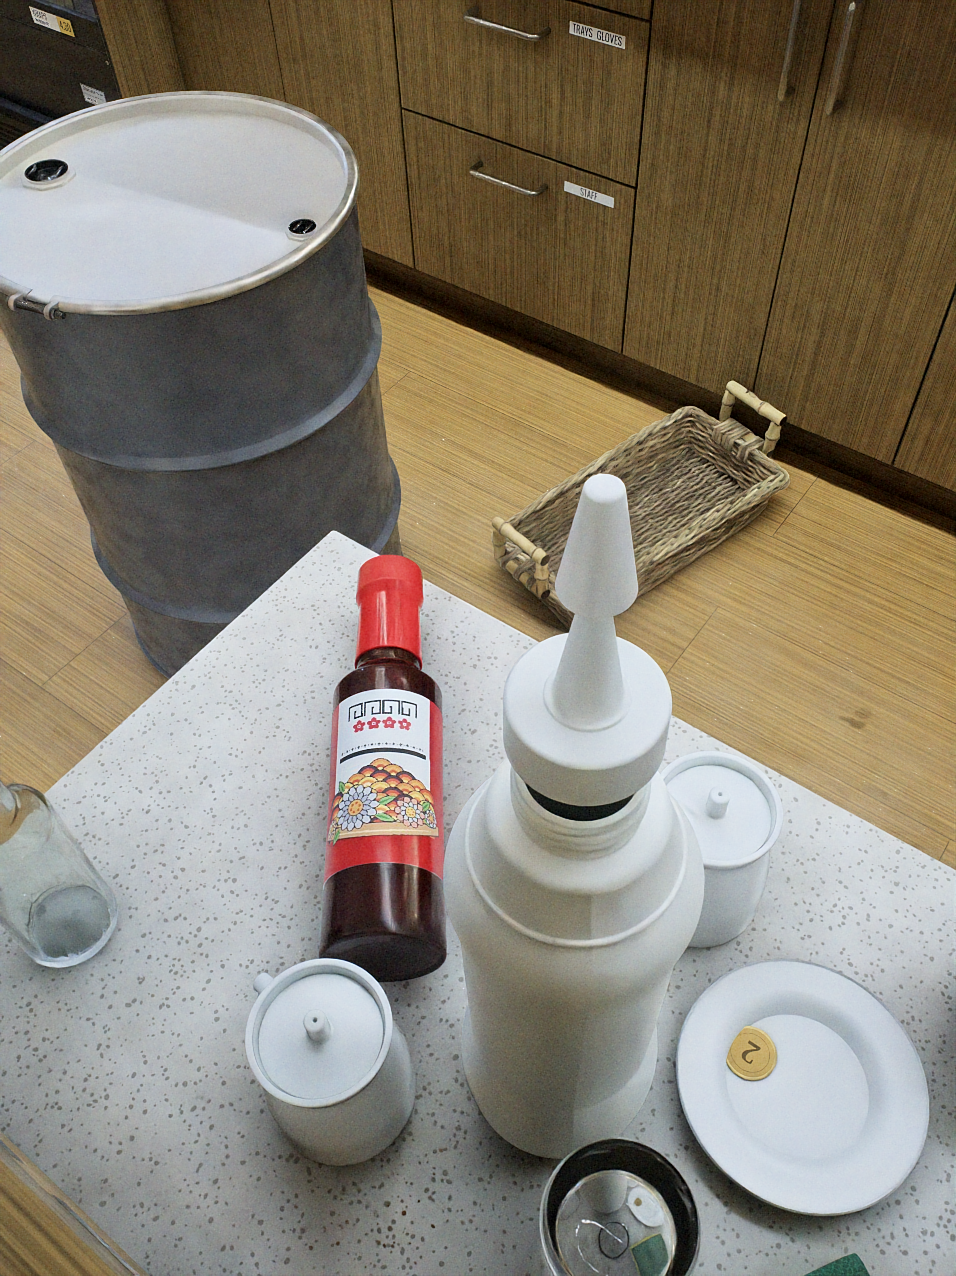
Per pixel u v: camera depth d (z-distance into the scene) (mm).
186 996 531
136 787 604
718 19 1546
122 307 1152
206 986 534
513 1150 485
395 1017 522
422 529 1957
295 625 671
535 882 290
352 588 688
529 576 1761
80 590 1892
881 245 1622
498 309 2271
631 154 1776
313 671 649
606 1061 372
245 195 1313
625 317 2021
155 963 542
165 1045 517
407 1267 458
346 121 2108
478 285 2187
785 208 1676
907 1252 456
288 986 454
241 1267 460
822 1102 488
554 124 1827
